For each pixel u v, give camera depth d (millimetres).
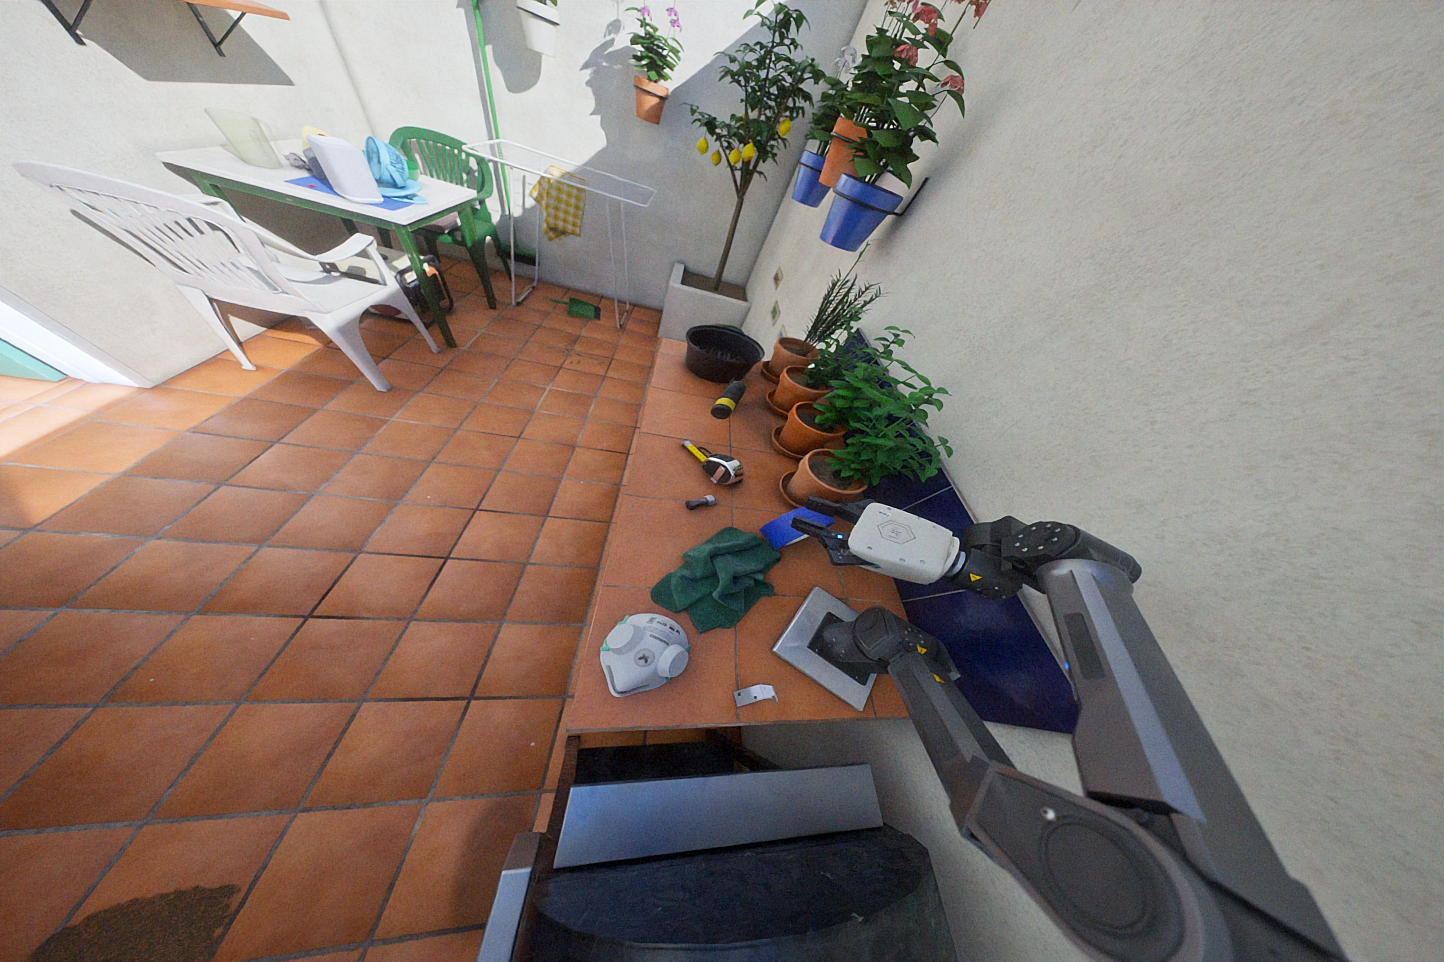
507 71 1707
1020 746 412
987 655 460
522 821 846
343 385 1536
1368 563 247
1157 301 387
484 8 1542
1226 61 378
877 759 595
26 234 980
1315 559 266
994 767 198
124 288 1178
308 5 1492
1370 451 256
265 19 1367
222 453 1213
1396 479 245
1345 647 248
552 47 1565
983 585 358
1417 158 264
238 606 962
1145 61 451
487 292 2124
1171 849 137
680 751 892
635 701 411
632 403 1994
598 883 333
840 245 917
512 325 2174
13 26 895
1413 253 257
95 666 823
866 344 899
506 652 1059
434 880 756
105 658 835
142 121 1132
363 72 1713
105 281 1135
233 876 695
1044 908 144
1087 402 427
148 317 1248
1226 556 305
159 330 1283
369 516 1208
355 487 1260
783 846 401
